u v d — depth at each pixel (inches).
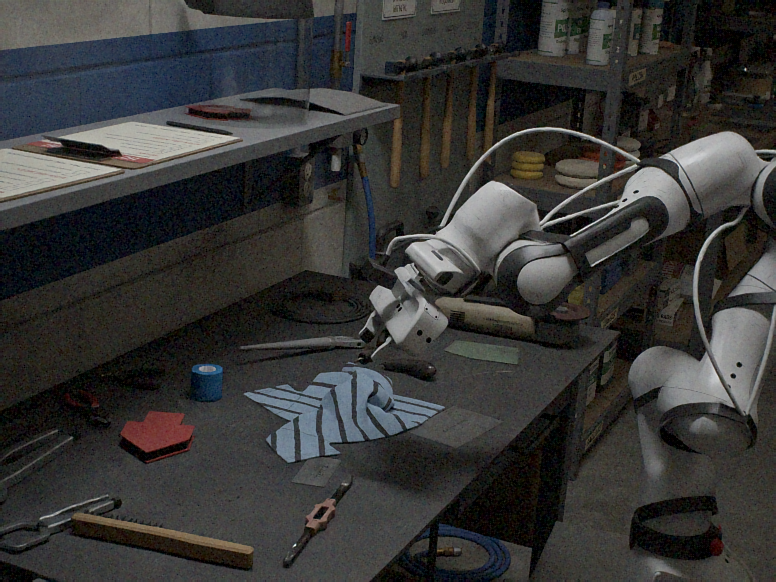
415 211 138.69
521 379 92.86
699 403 69.66
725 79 269.29
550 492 106.58
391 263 126.31
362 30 119.07
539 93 172.68
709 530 74.87
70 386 85.98
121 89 88.64
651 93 231.38
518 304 69.53
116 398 84.49
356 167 123.27
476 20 144.72
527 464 113.44
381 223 131.05
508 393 90.00
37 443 76.11
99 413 80.50
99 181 69.56
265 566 64.63
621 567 81.29
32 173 69.53
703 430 69.21
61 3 81.31
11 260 81.47
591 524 149.53
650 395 73.66
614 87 146.37
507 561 138.45
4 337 82.21
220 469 75.14
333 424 81.27
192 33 95.26
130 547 65.59
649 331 189.46
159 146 79.05
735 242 226.91
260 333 98.86
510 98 162.39
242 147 81.84
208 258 103.09
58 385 86.01
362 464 77.09
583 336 103.26
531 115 171.29
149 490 71.93
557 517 106.94
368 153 125.15
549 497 106.73
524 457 113.41
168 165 74.74
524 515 115.79
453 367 94.35
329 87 116.84
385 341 74.75
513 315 100.68
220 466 75.54
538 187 154.27
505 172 161.99
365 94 122.13
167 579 62.79
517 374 93.80
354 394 82.99
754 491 161.15
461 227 72.11
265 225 110.70
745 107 240.52
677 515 73.54
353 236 125.50
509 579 136.00
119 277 92.50
